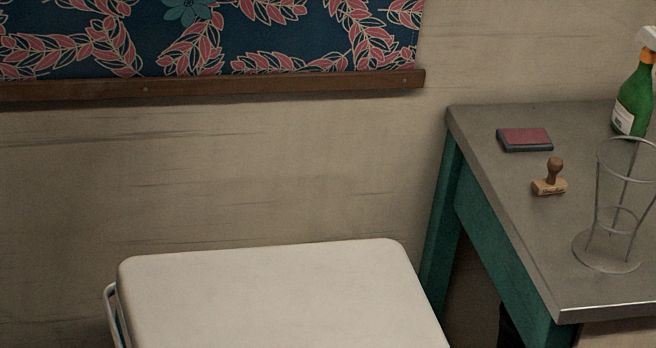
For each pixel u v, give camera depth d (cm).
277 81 275.7
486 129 290.6
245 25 267.0
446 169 300.4
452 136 295.8
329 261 284.5
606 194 281.9
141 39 262.0
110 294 285.8
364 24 274.6
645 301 260.5
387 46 280.1
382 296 279.9
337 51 277.2
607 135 296.8
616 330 265.1
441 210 305.2
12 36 253.4
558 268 262.8
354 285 280.8
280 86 276.6
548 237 268.9
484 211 289.6
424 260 317.0
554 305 256.6
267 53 272.4
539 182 277.3
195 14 262.2
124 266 273.1
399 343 271.2
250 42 269.6
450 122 293.3
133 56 263.8
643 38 286.5
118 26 258.7
